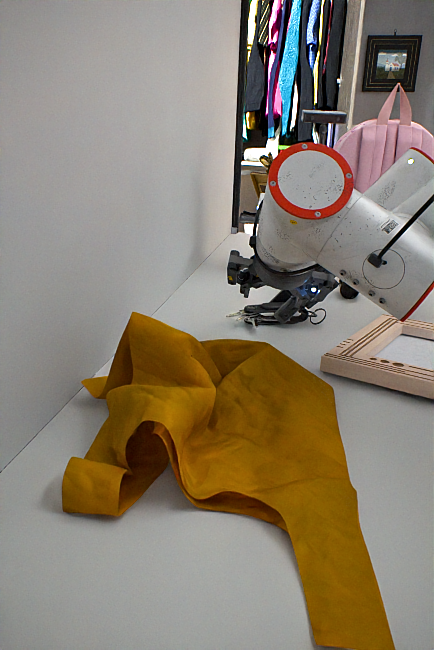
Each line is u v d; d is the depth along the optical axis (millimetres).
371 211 528
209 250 1399
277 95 3052
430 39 3303
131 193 755
